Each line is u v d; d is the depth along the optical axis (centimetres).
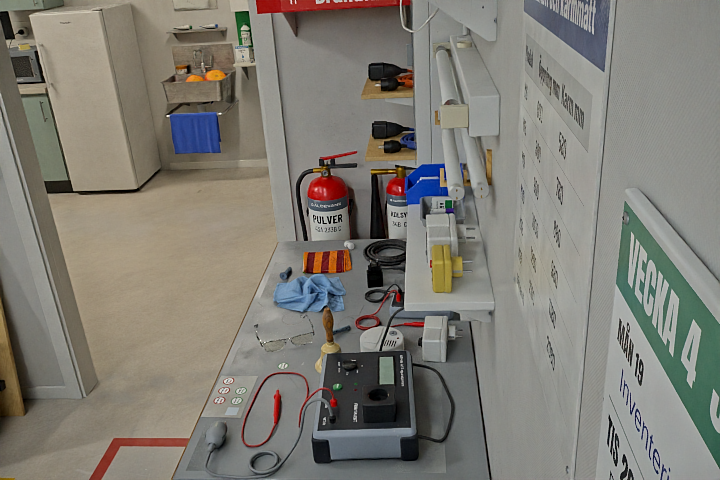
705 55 26.5
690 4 27.8
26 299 286.8
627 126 36.8
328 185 239.7
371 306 186.0
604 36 39.7
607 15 39.0
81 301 391.1
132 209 524.8
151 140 588.3
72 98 527.4
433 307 112.6
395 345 161.3
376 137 220.9
